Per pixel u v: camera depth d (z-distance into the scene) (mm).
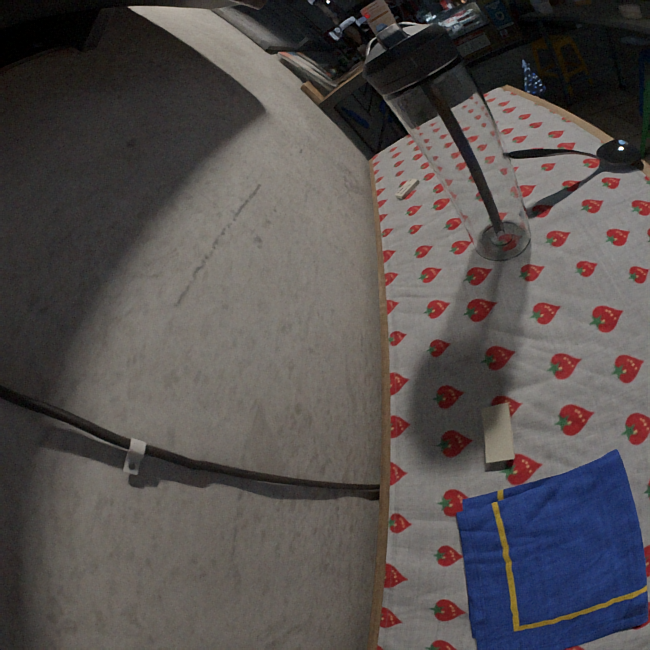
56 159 95
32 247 83
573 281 182
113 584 62
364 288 368
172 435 127
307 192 336
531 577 98
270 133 316
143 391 123
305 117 443
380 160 575
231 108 264
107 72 123
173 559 94
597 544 78
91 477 83
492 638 81
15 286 74
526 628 71
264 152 289
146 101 161
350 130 683
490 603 103
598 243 170
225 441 152
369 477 246
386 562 180
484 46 1904
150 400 124
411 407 252
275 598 122
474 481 175
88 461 85
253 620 102
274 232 256
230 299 192
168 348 143
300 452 194
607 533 77
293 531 160
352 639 139
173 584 85
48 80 74
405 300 324
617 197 159
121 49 134
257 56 394
